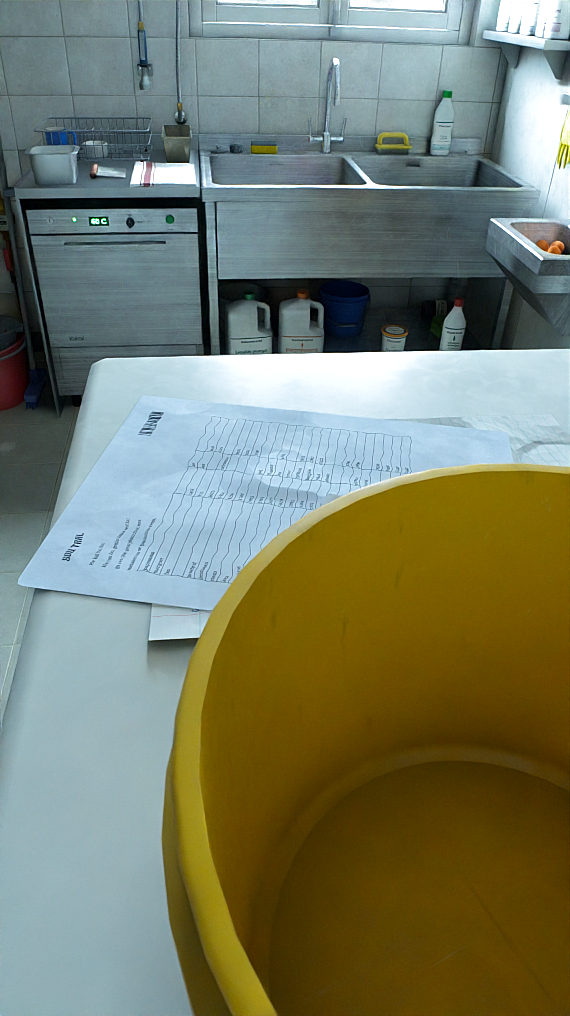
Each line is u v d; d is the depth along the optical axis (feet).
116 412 1.682
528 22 7.812
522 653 0.843
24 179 7.789
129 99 8.931
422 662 0.845
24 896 0.791
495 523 0.738
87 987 0.720
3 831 0.852
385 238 8.247
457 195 8.002
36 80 8.677
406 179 9.609
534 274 6.401
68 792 0.897
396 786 0.905
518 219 7.297
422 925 0.768
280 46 8.747
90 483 1.442
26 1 8.153
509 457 1.562
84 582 1.207
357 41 8.968
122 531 1.320
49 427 9.118
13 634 6.253
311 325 9.176
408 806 0.883
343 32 8.884
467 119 9.517
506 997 0.712
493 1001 0.709
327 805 0.880
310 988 0.716
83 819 0.869
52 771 0.920
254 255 8.206
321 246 8.225
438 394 1.802
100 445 1.562
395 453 1.562
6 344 9.373
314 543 0.636
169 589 1.197
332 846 0.839
